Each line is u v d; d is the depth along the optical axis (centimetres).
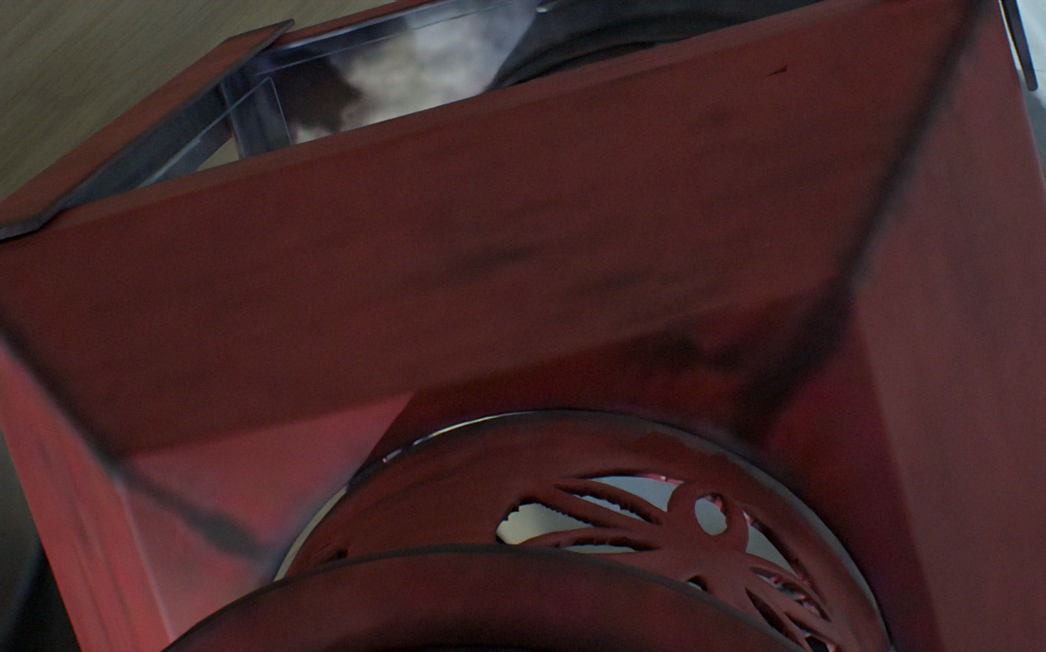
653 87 10.5
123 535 10.3
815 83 10.2
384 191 10.6
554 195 10.3
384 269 10.3
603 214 10.1
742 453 9.8
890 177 9.8
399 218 10.5
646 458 9.5
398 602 7.6
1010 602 10.1
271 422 10.0
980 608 10.0
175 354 10.4
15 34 32.0
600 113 10.5
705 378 9.7
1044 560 10.3
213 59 15.9
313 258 10.5
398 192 10.5
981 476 10.0
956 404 10.0
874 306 9.7
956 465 9.9
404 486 9.5
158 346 10.4
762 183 10.0
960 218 10.0
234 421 10.1
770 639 7.5
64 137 32.3
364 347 10.1
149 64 32.7
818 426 9.7
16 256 11.0
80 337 10.6
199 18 32.9
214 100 16.5
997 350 10.1
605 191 10.2
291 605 7.7
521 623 7.5
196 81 14.9
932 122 10.0
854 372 9.6
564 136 10.4
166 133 15.2
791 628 8.5
